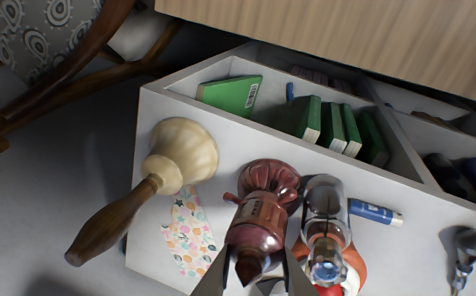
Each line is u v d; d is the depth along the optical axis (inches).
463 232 9.86
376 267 12.05
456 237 9.96
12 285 15.47
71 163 24.89
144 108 11.57
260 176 10.47
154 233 15.07
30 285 15.71
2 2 21.86
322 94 20.48
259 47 30.66
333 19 12.88
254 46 27.63
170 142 10.58
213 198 12.79
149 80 46.61
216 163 11.61
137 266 16.92
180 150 10.43
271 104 21.85
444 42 12.15
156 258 16.03
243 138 10.95
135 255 16.46
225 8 13.92
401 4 11.95
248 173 10.90
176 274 16.21
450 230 10.35
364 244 11.68
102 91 38.53
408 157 12.71
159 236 15.07
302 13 13.11
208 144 11.15
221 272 7.18
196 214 13.49
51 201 20.88
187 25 45.32
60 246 18.11
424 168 12.05
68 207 20.84
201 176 11.61
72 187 22.58
